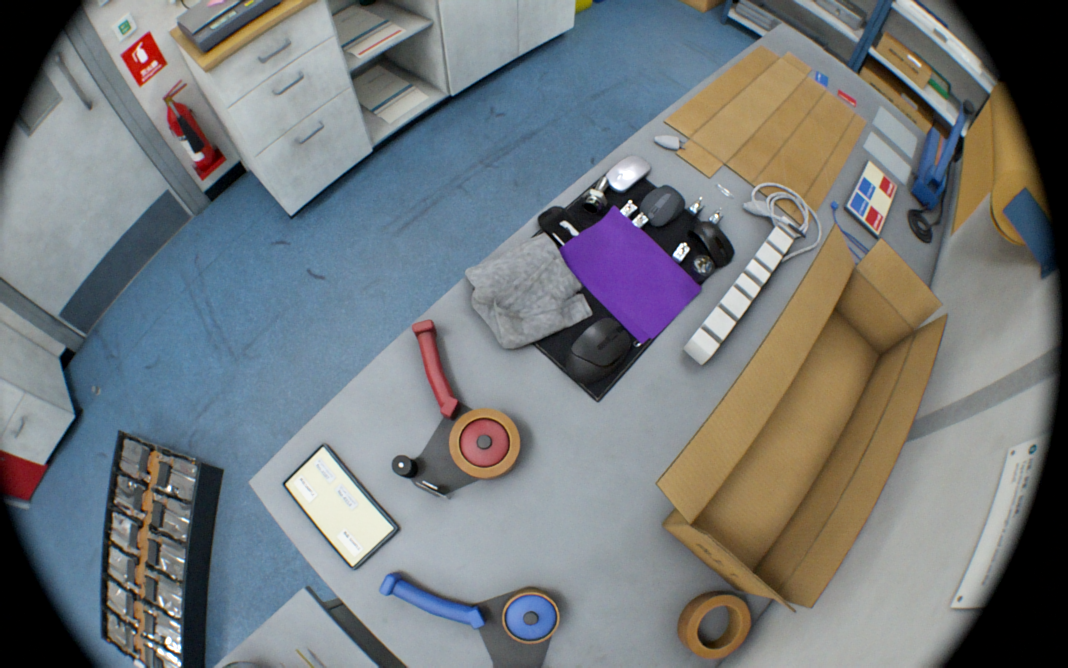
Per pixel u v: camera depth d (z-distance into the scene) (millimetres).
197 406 1645
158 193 1729
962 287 696
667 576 683
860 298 775
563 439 773
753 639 602
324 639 678
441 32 1778
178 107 1466
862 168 1016
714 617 650
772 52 1187
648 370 815
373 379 812
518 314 820
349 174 2055
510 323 800
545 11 2094
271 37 1208
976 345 540
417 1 1677
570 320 837
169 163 1674
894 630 332
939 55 1733
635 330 840
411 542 709
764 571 634
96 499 1456
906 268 652
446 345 835
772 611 627
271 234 1942
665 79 2306
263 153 1531
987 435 393
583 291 869
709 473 598
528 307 829
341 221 1955
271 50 1247
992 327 507
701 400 794
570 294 844
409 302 1808
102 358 1717
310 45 1352
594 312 855
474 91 2250
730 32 2550
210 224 1980
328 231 1938
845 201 967
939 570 332
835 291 710
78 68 990
